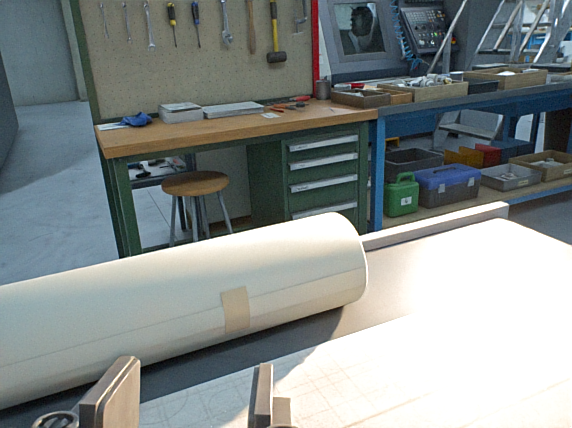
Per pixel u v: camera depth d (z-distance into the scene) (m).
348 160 2.313
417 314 0.776
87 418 0.141
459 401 0.596
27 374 0.617
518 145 3.511
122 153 1.843
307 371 0.663
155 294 0.680
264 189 2.459
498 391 0.608
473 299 0.807
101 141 1.920
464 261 1.005
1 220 3.580
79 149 5.719
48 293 0.653
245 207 2.842
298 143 2.166
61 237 3.205
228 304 0.709
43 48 9.781
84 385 0.714
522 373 0.635
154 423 0.591
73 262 2.836
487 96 2.520
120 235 2.529
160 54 2.337
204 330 0.706
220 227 2.840
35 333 0.621
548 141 3.951
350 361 0.678
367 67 4.622
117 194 2.354
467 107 2.535
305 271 0.757
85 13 2.154
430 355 0.680
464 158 3.369
